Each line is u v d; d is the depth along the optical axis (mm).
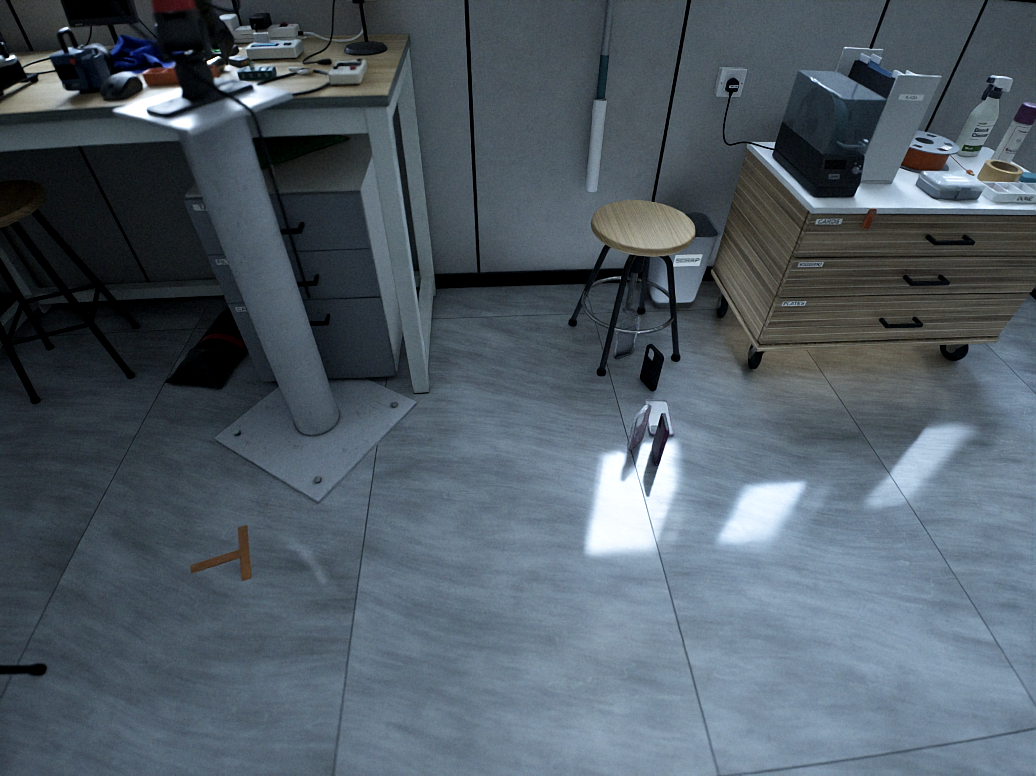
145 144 1703
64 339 1930
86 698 1090
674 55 1653
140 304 2087
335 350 1672
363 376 1757
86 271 1745
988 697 1116
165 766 1011
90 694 1096
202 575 1299
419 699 1116
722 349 1941
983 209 1413
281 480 1499
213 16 1153
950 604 1269
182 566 1314
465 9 1527
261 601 1257
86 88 1133
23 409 1677
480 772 1024
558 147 1831
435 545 1373
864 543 1389
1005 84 1545
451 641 1203
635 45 1626
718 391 1786
